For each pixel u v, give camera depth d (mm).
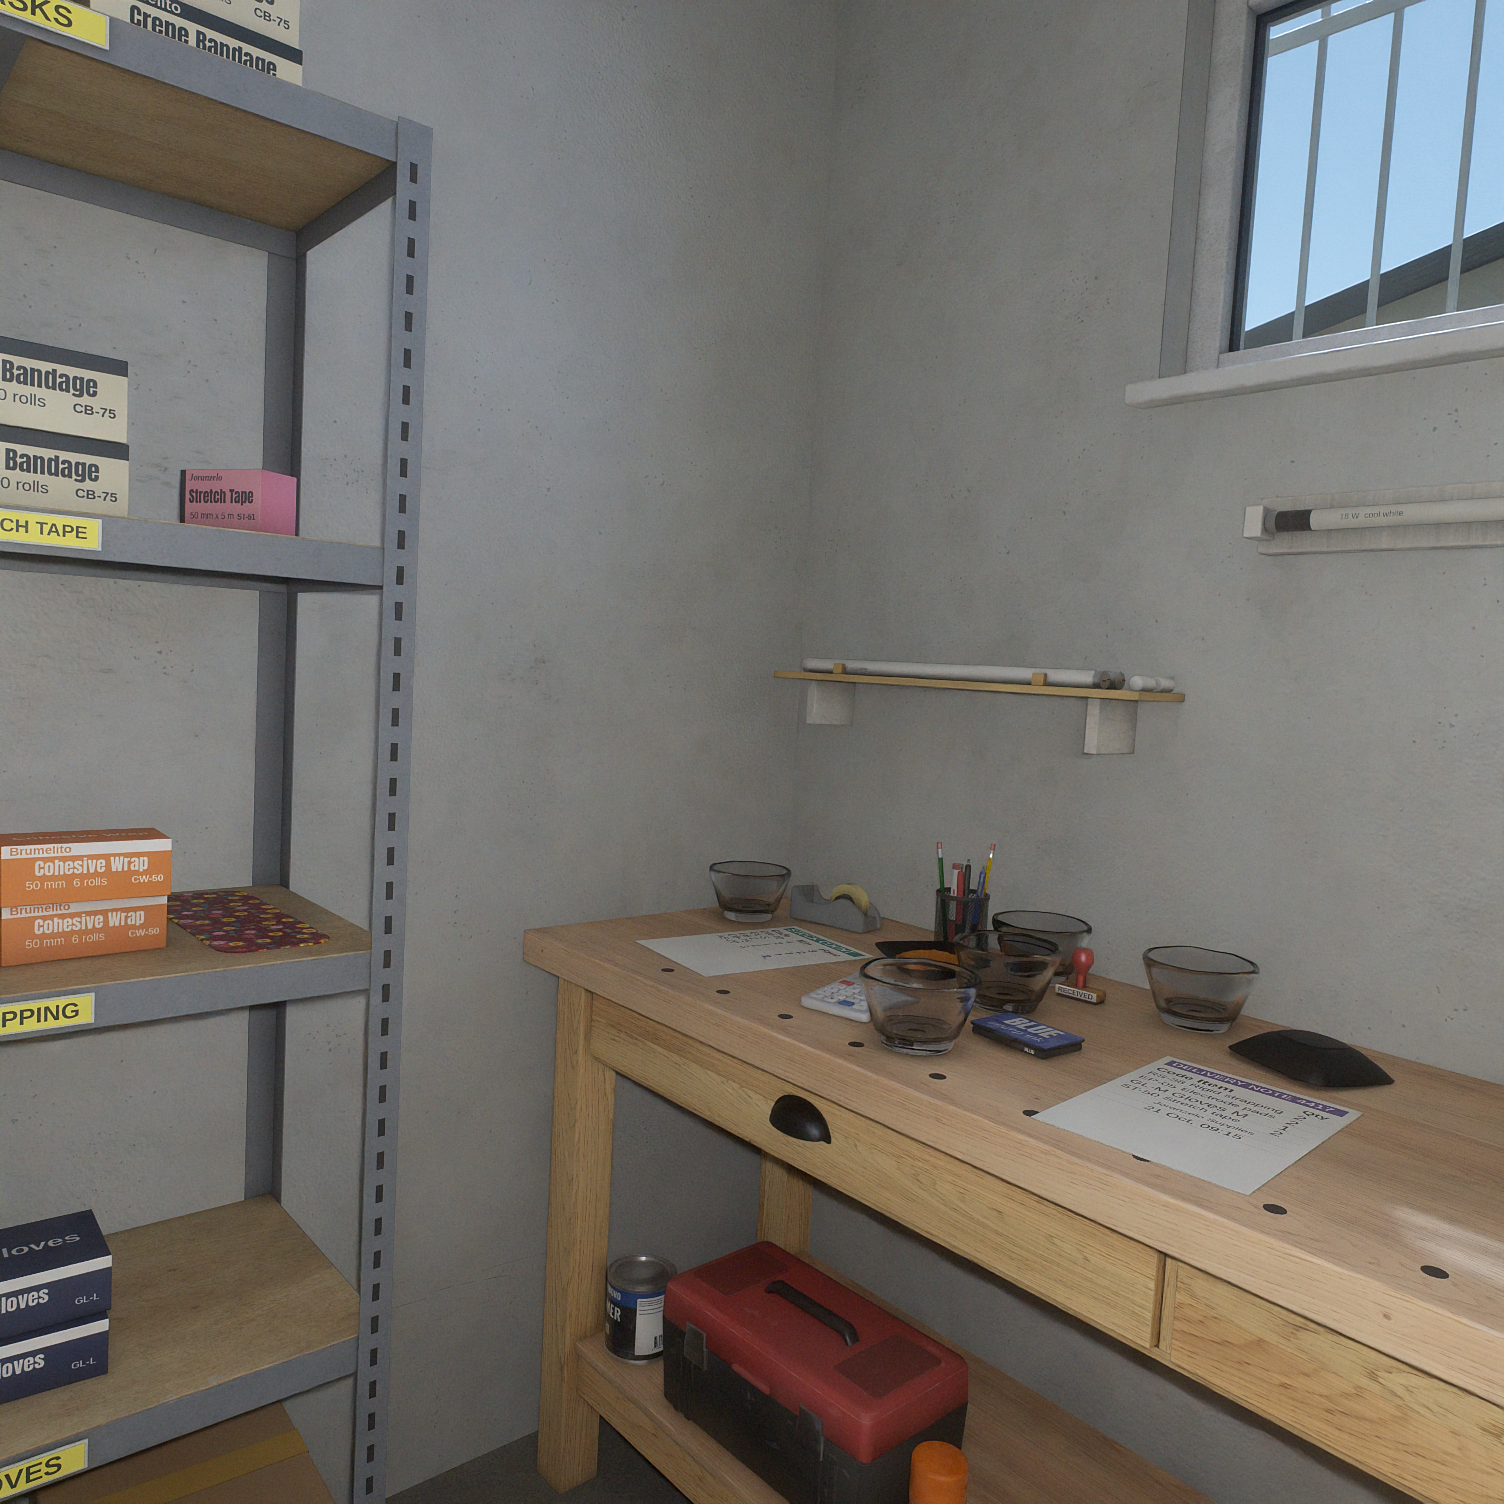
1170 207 1598
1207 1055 1342
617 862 1936
